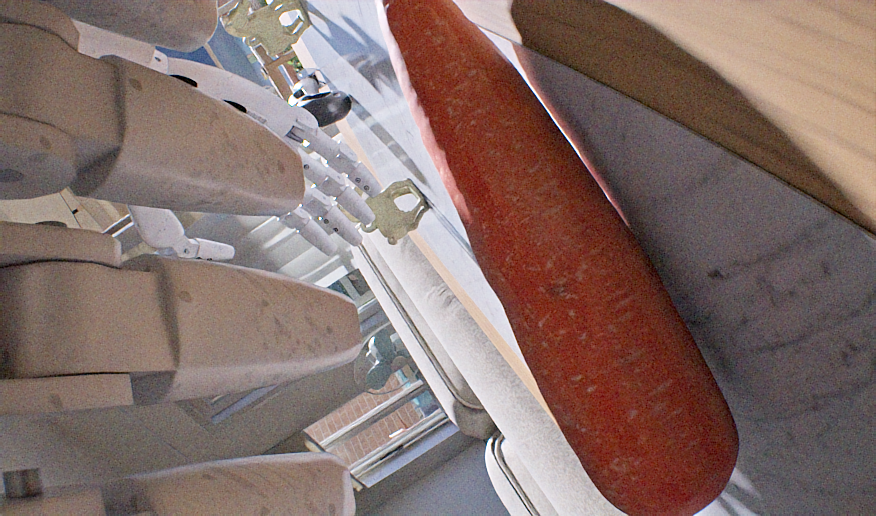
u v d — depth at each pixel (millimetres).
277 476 57
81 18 56
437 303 749
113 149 50
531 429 583
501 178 135
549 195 133
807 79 69
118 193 54
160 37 65
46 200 3938
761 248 99
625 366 128
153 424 2967
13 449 2290
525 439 585
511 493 735
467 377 692
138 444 2994
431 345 949
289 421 3370
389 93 332
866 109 63
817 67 67
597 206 136
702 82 90
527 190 133
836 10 59
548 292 133
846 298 84
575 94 132
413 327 993
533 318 136
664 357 129
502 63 142
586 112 132
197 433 3127
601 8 103
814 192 80
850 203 74
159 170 54
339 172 392
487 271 143
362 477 4109
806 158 78
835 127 69
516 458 760
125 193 54
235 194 64
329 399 3409
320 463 65
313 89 549
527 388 612
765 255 99
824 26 62
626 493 132
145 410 2899
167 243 364
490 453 788
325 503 62
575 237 131
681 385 128
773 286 102
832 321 90
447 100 138
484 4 148
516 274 136
